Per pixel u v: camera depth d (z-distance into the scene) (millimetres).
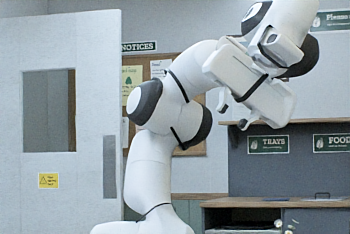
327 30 5203
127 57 5604
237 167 5330
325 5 5217
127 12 5635
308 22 1703
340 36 5181
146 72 5564
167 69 2038
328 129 5156
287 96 1687
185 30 5502
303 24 1692
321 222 4589
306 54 1784
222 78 1636
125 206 5587
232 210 5337
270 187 5259
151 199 1981
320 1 5228
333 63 5190
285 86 1678
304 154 5198
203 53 1946
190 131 2064
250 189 5298
